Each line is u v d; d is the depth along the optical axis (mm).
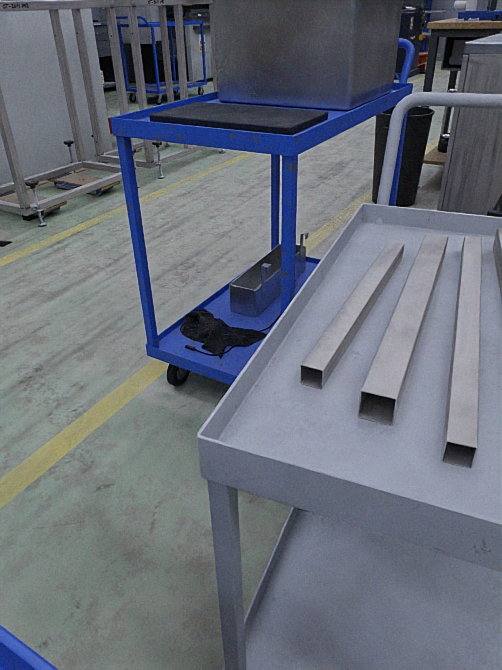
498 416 593
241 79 1423
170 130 1154
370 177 3539
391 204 1768
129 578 1111
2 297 2202
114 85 7321
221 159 4039
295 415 603
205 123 1193
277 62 1351
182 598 1071
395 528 476
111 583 1102
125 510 1260
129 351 1837
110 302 2142
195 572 1119
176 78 7688
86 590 1090
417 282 788
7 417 1557
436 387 640
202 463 538
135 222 1351
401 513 464
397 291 850
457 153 1751
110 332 1946
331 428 583
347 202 3118
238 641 716
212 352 1549
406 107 1046
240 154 4156
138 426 1510
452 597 905
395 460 541
